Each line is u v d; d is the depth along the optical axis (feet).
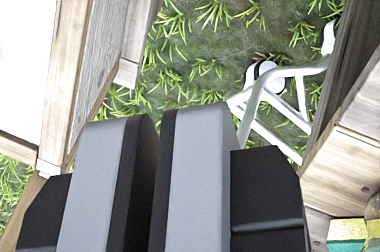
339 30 3.330
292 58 6.039
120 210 0.212
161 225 0.204
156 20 6.230
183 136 0.230
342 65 3.045
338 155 2.018
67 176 0.248
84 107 2.990
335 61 3.083
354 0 3.271
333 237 2.249
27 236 0.231
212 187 0.210
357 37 3.149
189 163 0.220
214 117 0.233
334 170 2.088
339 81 2.994
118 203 0.214
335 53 3.177
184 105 7.165
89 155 0.234
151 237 0.201
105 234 0.206
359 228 2.217
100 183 0.223
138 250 0.216
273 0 5.554
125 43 3.344
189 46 6.375
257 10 5.707
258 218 0.214
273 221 0.212
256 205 0.218
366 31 3.180
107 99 7.563
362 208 2.209
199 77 6.702
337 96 2.949
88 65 2.739
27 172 9.824
